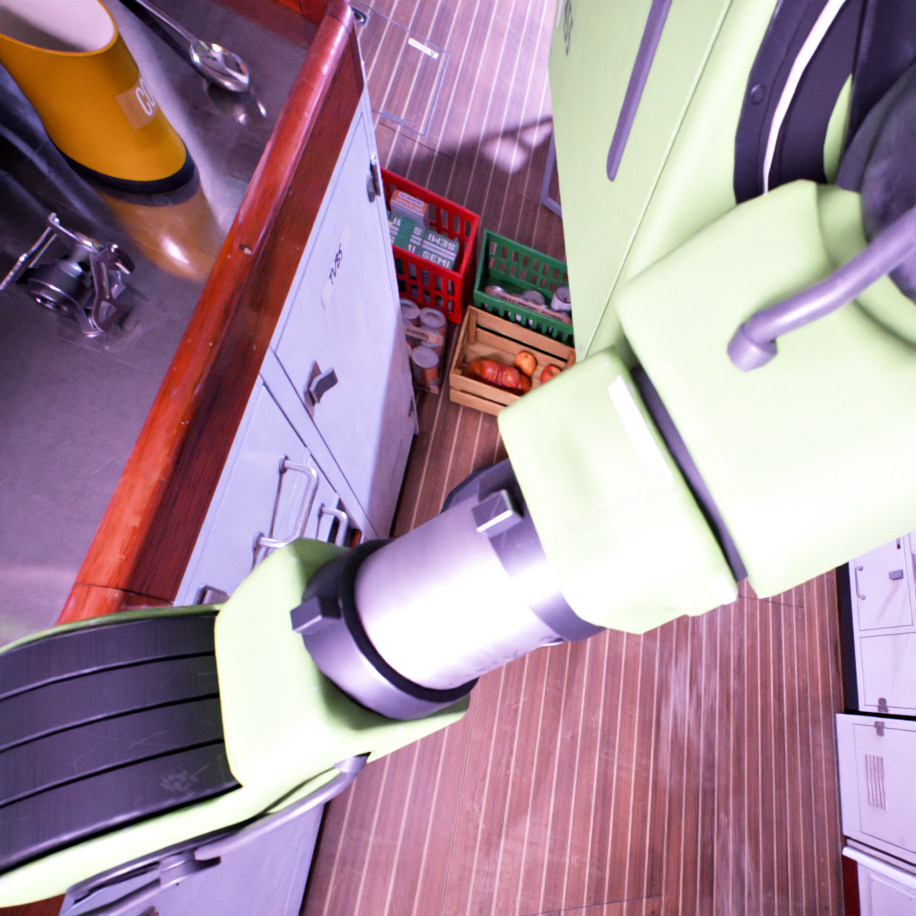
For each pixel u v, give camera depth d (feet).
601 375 0.363
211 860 0.505
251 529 1.480
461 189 5.082
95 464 1.050
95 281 1.057
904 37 0.338
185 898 1.477
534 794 3.964
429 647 0.423
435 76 5.286
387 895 3.362
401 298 4.101
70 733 0.410
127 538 0.966
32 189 1.117
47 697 0.416
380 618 0.417
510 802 3.866
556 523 0.353
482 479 0.415
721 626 5.261
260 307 1.279
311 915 3.155
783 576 0.366
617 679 4.548
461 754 3.788
